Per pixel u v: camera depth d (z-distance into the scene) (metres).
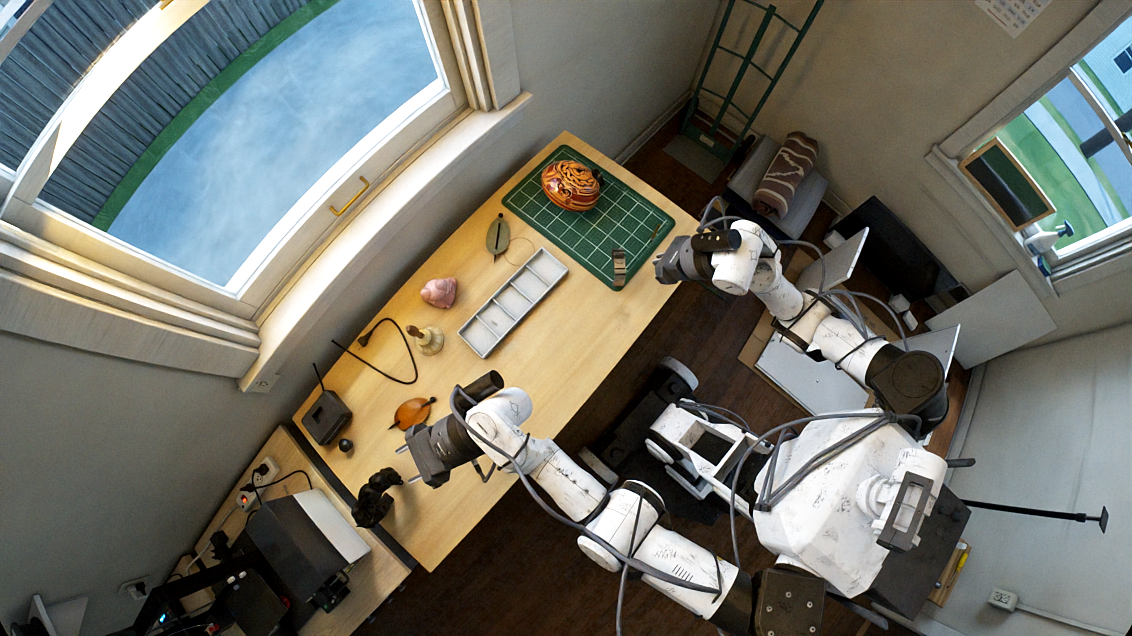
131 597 0.557
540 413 0.917
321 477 0.895
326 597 0.739
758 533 0.484
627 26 1.055
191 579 0.481
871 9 0.988
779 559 0.429
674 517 1.515
